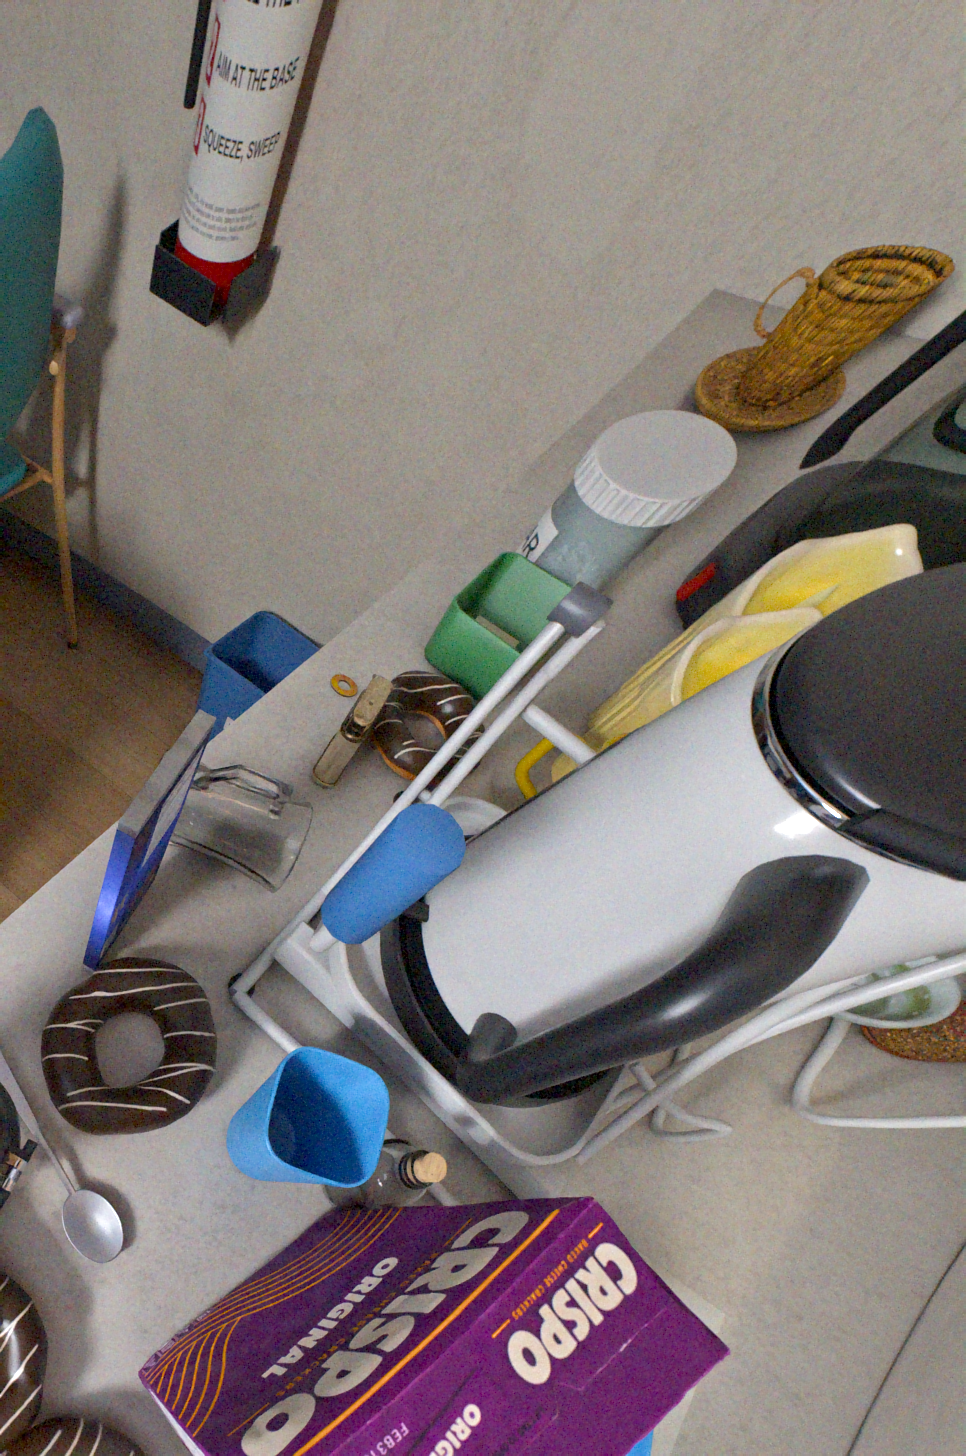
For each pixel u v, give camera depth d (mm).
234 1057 433
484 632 483
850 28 633
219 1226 403
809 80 647
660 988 198
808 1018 314
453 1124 401
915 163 641
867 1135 430
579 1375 185
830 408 649
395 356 871
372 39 767
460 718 491
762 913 187
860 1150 426
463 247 784
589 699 542
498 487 883
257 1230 402
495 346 807
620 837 239
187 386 1087
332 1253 330
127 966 413
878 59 632
